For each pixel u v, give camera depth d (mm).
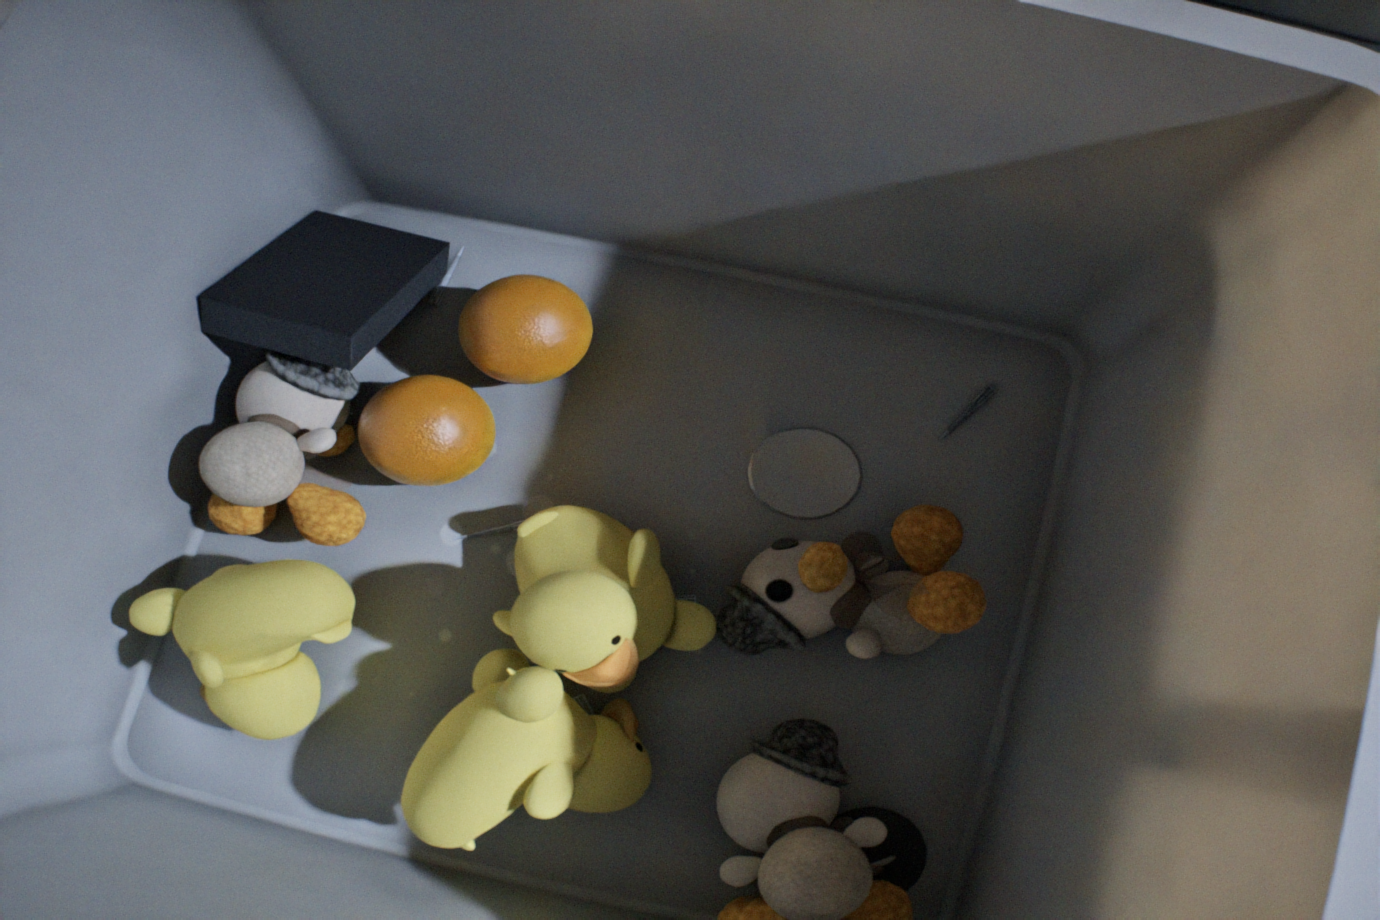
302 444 599
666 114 532
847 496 662
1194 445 497
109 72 458
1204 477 477
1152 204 508
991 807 596
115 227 500
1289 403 420
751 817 550
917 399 681
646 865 603
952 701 629
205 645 548
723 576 650
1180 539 482
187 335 591
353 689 631
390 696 630
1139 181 491
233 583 552
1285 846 327
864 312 698
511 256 709
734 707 628
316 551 655
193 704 628
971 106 466
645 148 572
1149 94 424
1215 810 376
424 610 645
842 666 635
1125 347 623
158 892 446
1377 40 435
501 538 657
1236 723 384
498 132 588
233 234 607
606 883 600
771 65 470
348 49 528
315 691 596
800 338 693
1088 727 511
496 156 617
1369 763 308
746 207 615
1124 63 409
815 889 500
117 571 584
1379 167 392
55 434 500
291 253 639
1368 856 300
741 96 501
